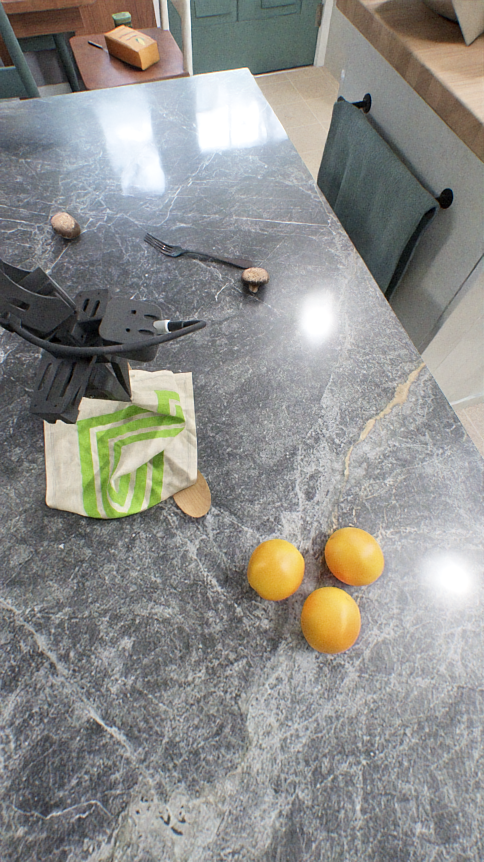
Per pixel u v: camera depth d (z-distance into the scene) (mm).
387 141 779
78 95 906
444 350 896
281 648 438
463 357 975
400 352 612
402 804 383
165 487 497
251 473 524
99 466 524
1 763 393
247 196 766
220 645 438
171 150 824
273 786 388
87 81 1434
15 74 906
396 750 401
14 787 385
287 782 389
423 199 656
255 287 650
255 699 417
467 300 724
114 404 562
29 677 423
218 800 383
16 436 542
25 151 814
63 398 353
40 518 495
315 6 2142
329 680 425
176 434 528
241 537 488
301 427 554
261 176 792
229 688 421
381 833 374
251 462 531
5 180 774
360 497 512
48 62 1980
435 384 588
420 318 839
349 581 429
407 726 409
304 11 2144
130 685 421
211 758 396
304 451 539
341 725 409
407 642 442
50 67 1999
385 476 525
